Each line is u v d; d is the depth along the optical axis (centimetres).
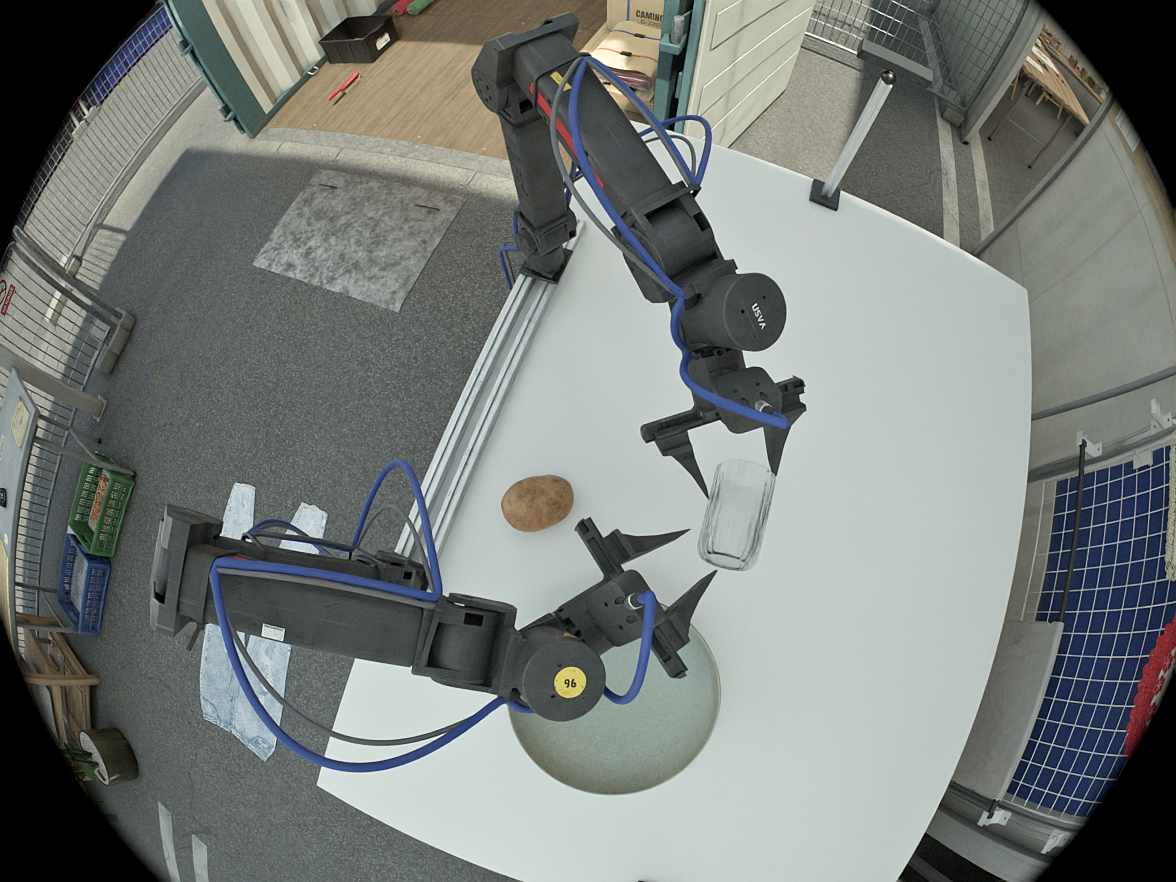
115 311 168.7
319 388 173.4
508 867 57.5
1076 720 55.5
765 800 60.1
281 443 168.1
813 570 68.9
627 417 74.7
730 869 57.0
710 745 62.7
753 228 83.6
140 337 182.0
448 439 71.9
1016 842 57.9
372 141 205.6
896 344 78.1
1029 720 64.4
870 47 51.4
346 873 126.4
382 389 173.1
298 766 137.9
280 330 180.1
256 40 171.5
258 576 28.4
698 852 58.1
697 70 118.4
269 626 29.3
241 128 204.6
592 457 73.2
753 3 110.0
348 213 193.8
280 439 168.5
